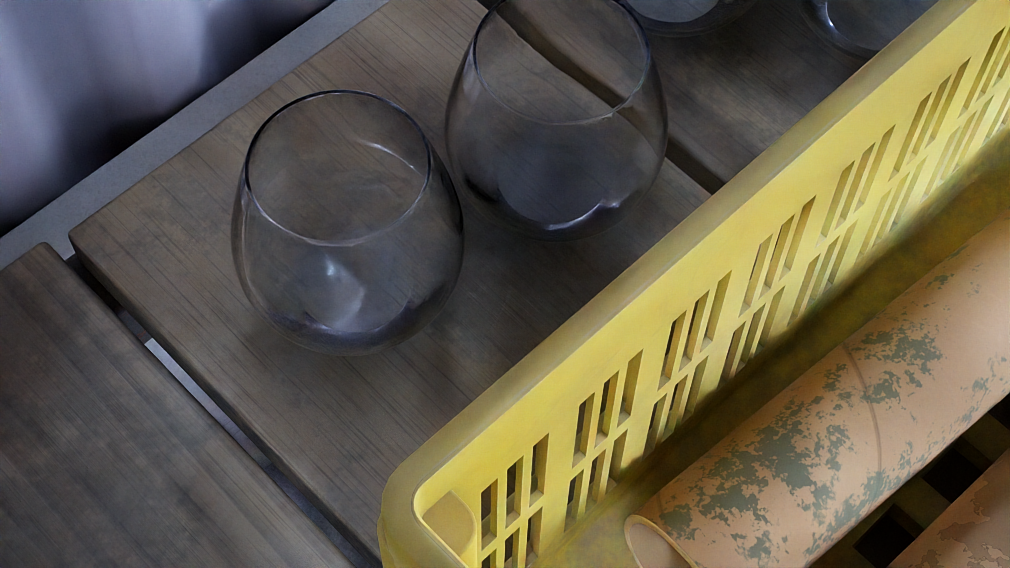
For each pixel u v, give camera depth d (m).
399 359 0.662
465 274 0.683
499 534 0.522
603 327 0.456
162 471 0.636
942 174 0.666
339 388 0.655
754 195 0.479
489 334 0.669
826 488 0.567
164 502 0.629
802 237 0.554
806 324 0.655
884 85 0.501
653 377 0.532
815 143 0.489
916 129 0.571
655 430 0.591
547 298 0.677
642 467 0.611
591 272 0.684
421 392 0.655
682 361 0.555
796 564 0.568
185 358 0.663
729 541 0.553
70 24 0.939
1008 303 0.601
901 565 0.562
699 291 0.503
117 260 0.684
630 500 0.619
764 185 0.481
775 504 0.560
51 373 0.657
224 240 0.690
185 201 0.699
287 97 0.728
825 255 0.610
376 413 0.650
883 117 0.525
